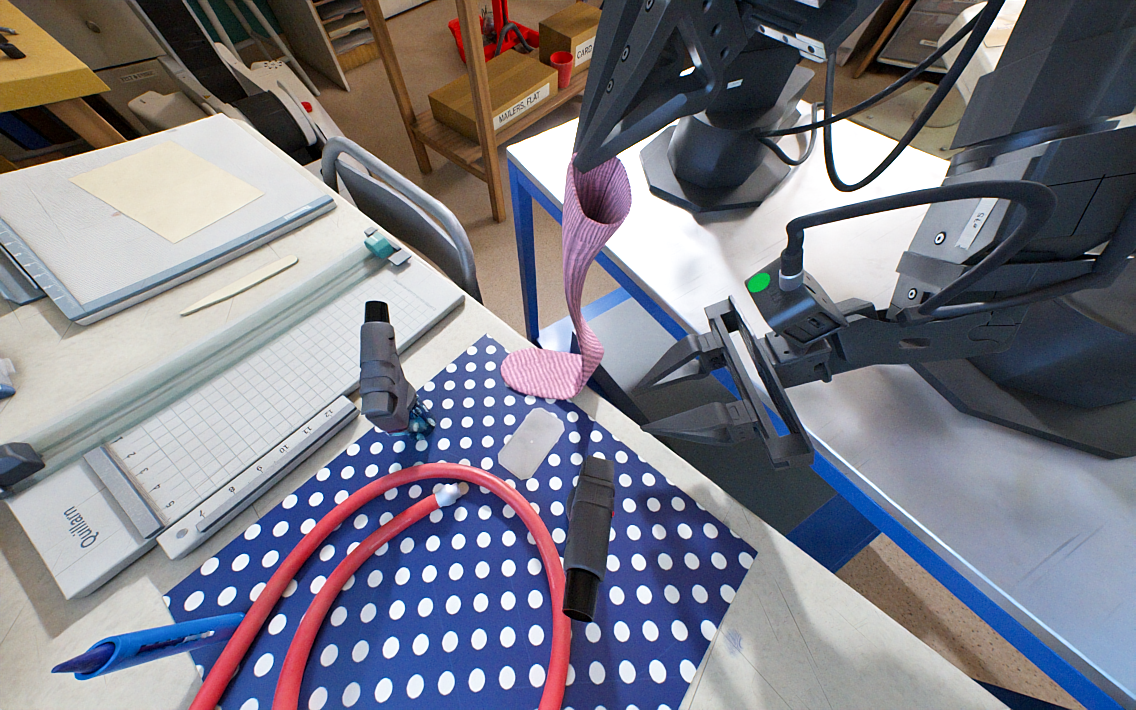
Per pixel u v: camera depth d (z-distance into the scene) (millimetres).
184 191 600
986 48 788
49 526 364
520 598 333
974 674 909
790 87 573
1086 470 354
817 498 770
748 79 474
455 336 476
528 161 602
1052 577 316
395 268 516
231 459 387
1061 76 216
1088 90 217
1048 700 897
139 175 616
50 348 476
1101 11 212
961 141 242
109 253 536
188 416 412
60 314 500
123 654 250
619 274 514
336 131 1505
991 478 350
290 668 305
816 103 621
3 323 493
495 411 422
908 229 500
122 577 356
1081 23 213
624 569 342
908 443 364
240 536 366
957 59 257
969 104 240
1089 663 295
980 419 375
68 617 345
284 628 330
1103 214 207
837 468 367
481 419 417
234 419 408
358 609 333
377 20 1398
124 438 402
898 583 982
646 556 347
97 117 709
